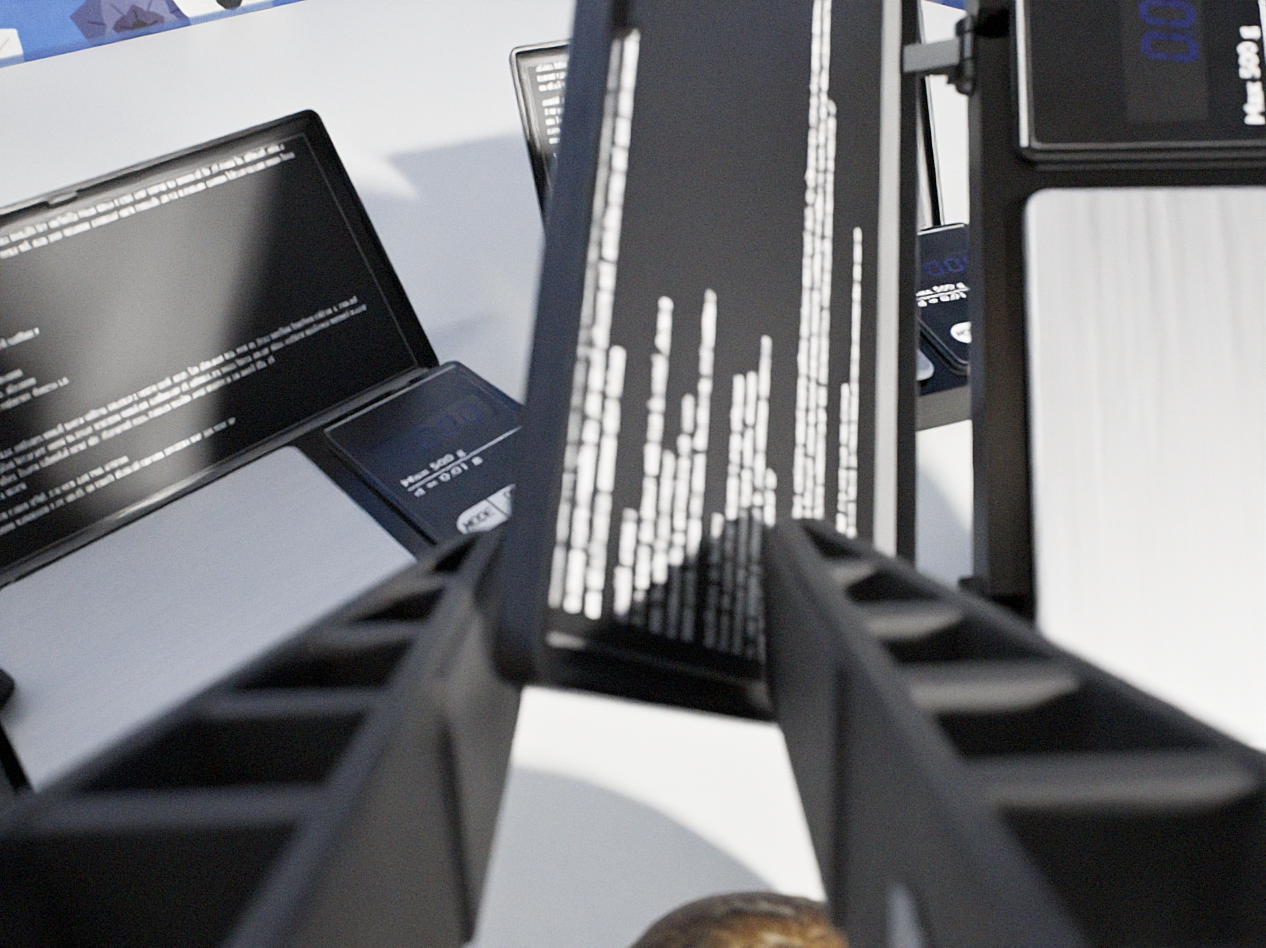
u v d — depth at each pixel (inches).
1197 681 4.41
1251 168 5.25
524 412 3.11
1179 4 5.51
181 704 2.32
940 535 8.31
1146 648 4.49
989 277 5.28
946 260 10.67
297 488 8.29
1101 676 2.26
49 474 8.45
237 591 7.41
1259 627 4.44
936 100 15.72
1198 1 5.50
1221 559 4.55
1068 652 2.41
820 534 3.67
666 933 4.33
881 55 6.07
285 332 9.52
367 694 2.36
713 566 3.90
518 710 3.77
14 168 15.69
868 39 5.92
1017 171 5.44
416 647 2.63
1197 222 5.06
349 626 2.84
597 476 3.37
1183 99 5.33
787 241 4.75
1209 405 4.77
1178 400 4.80
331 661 2.77
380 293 10.05
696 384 3.95
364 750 2.05
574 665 3.13
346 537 7.80
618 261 3.61
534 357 3.15
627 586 3.44
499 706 3.31
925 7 19.45
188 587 7.47
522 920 6.01
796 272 4.79
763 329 4.45
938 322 9.75
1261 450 4.67
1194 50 5.41
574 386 3.05
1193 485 4.67
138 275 8.77
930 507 8.58
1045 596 4.62
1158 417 4.79
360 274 9.92
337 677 2.78
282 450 8.70
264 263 9.39
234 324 9.26
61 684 6.82
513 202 13.72
